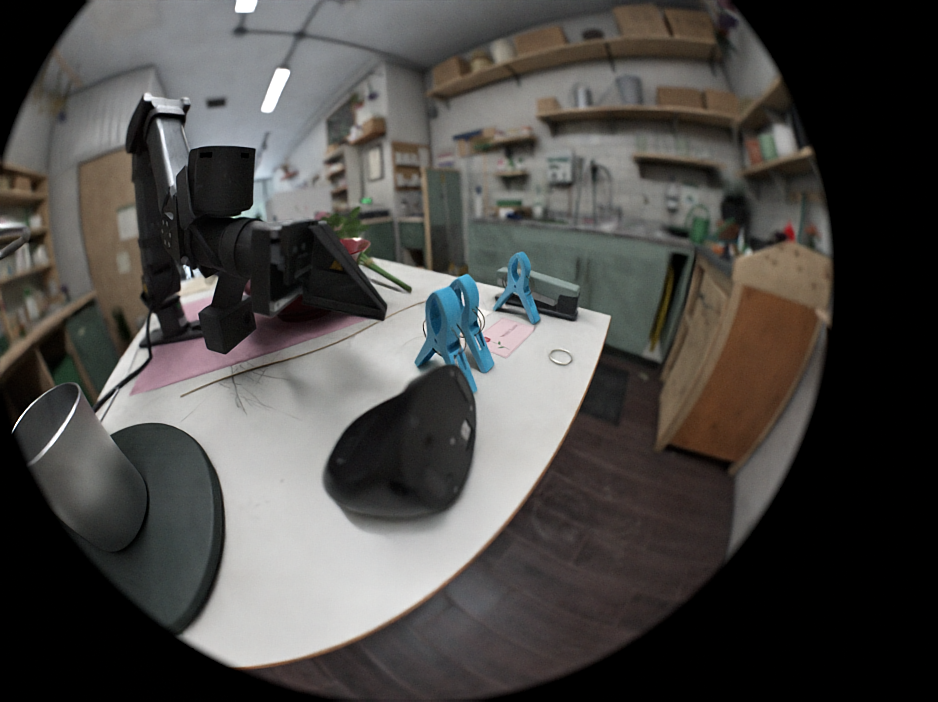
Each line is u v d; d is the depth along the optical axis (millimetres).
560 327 302
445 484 107
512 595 274
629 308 1149
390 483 89
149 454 95
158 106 161
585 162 1583
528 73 1635
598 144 1441
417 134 2719
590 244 1285
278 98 2618
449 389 147
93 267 944
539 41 1218
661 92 733
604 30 891
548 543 427
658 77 773
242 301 236
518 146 2025
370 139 2712
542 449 139
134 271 1287
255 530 81
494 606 251
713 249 551
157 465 90
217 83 1691
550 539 439
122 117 813
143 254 245
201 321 194
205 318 192
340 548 82
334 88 2730
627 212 1424
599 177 1530
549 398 187
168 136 181
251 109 2679
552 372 220
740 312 297
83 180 694
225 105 2249
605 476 596
